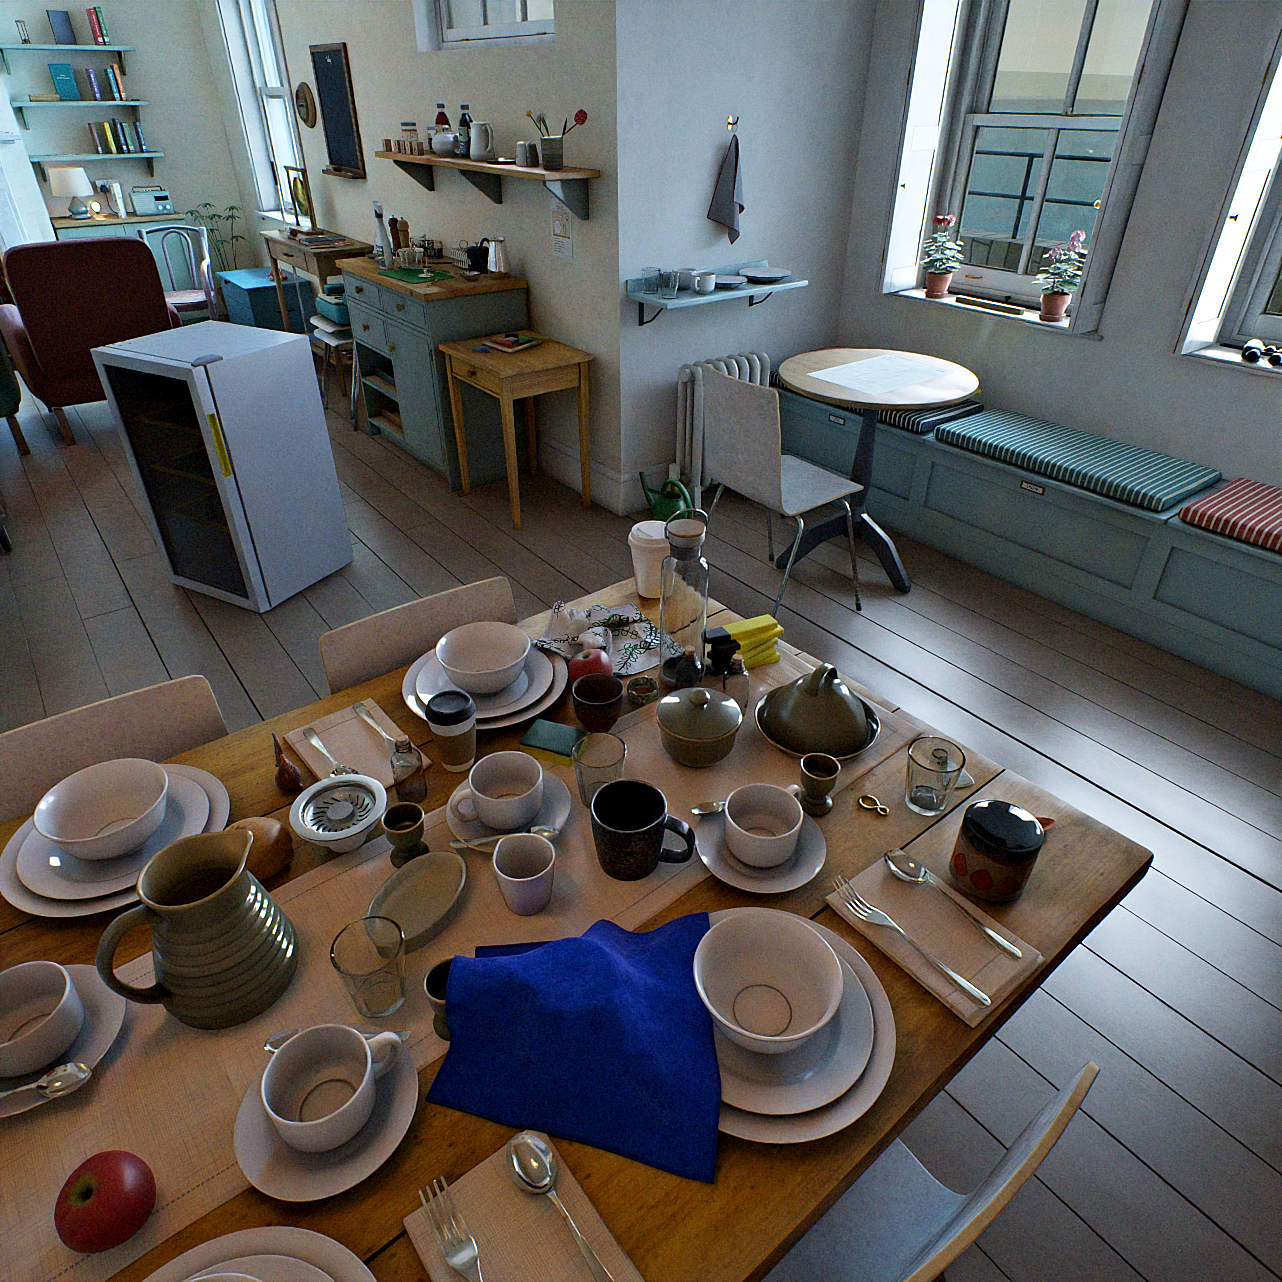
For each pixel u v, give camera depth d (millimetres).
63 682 2642
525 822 1058
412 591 3117
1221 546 2542
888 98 3412
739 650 1349
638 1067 778
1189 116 2640
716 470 2794
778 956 878
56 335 4125
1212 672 2683
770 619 1376
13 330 4104
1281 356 2638
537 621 1509
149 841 1052
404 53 3891
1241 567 2517
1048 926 960
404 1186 734
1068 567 2955
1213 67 2553
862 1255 965
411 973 909
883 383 2800
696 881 1014
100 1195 668
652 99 2937
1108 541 2826
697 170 3166
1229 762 2326
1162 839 2088
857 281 3811
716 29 2966
